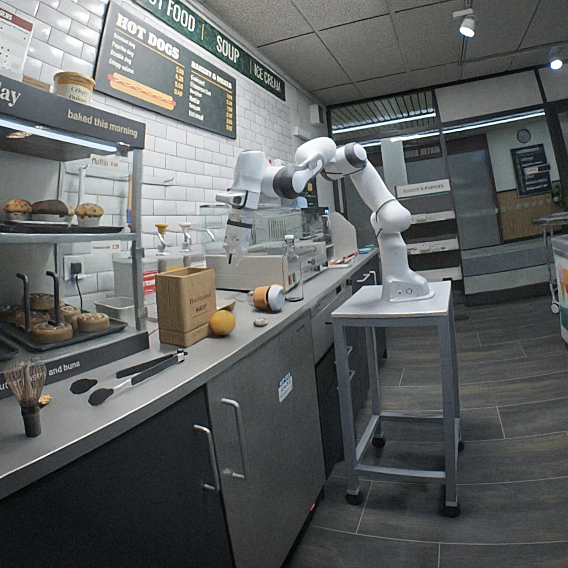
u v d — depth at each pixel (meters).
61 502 0.230
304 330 1.077
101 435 0.323
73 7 1.143
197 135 1.815
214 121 1.967
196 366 0.589
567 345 1.697
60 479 0.247
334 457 1.019
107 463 0.317
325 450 0.968
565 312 1.725
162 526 0.330
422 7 2.351
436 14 2.451
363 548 0.621
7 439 0.247
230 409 0.614
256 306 1.027
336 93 3.963
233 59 2.338
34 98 0.558
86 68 1.179
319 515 0.786
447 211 3.450
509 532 0.570
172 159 1.582
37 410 0.291
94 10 1.248
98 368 0.521
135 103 1.393
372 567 0.544
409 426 1.327
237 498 0.509
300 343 1.024
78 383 0.416
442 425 1.281
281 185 0.941
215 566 0.364
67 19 1.112
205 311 0.802
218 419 0.568
